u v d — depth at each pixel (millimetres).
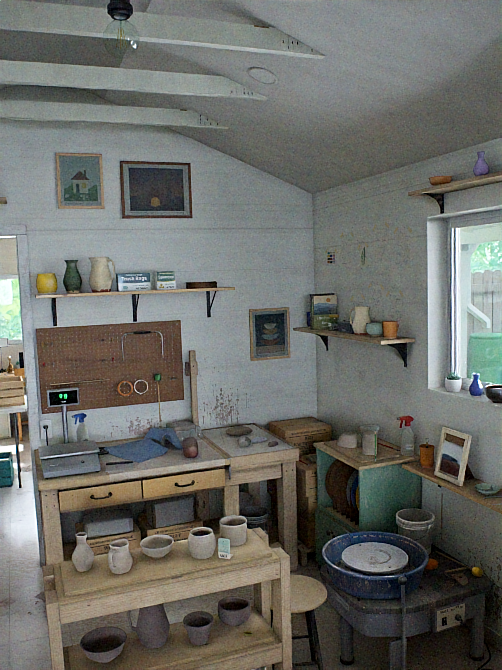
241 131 3569
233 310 4179
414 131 2839
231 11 2338
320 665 2553
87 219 3787
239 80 2915
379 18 2078
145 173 3879
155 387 4003
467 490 2751
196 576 2050
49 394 3448
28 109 3180
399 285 3408
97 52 3096
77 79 2683
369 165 3439
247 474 3554
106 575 2030
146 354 3964
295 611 2471
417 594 2647
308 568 3736
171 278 3850
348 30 2211
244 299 4201
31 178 3649
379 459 3260
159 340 3987
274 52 2384
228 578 2091
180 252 4015
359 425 3920
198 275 4071
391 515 3270
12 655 2905
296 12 2206
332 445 3536
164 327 3991
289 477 3643
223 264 4127
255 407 4296
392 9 2005
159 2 2437
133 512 4044
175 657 2095
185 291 3805
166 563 2109
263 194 4188
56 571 2100
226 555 2129
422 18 1999
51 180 3691
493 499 2626
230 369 4206
